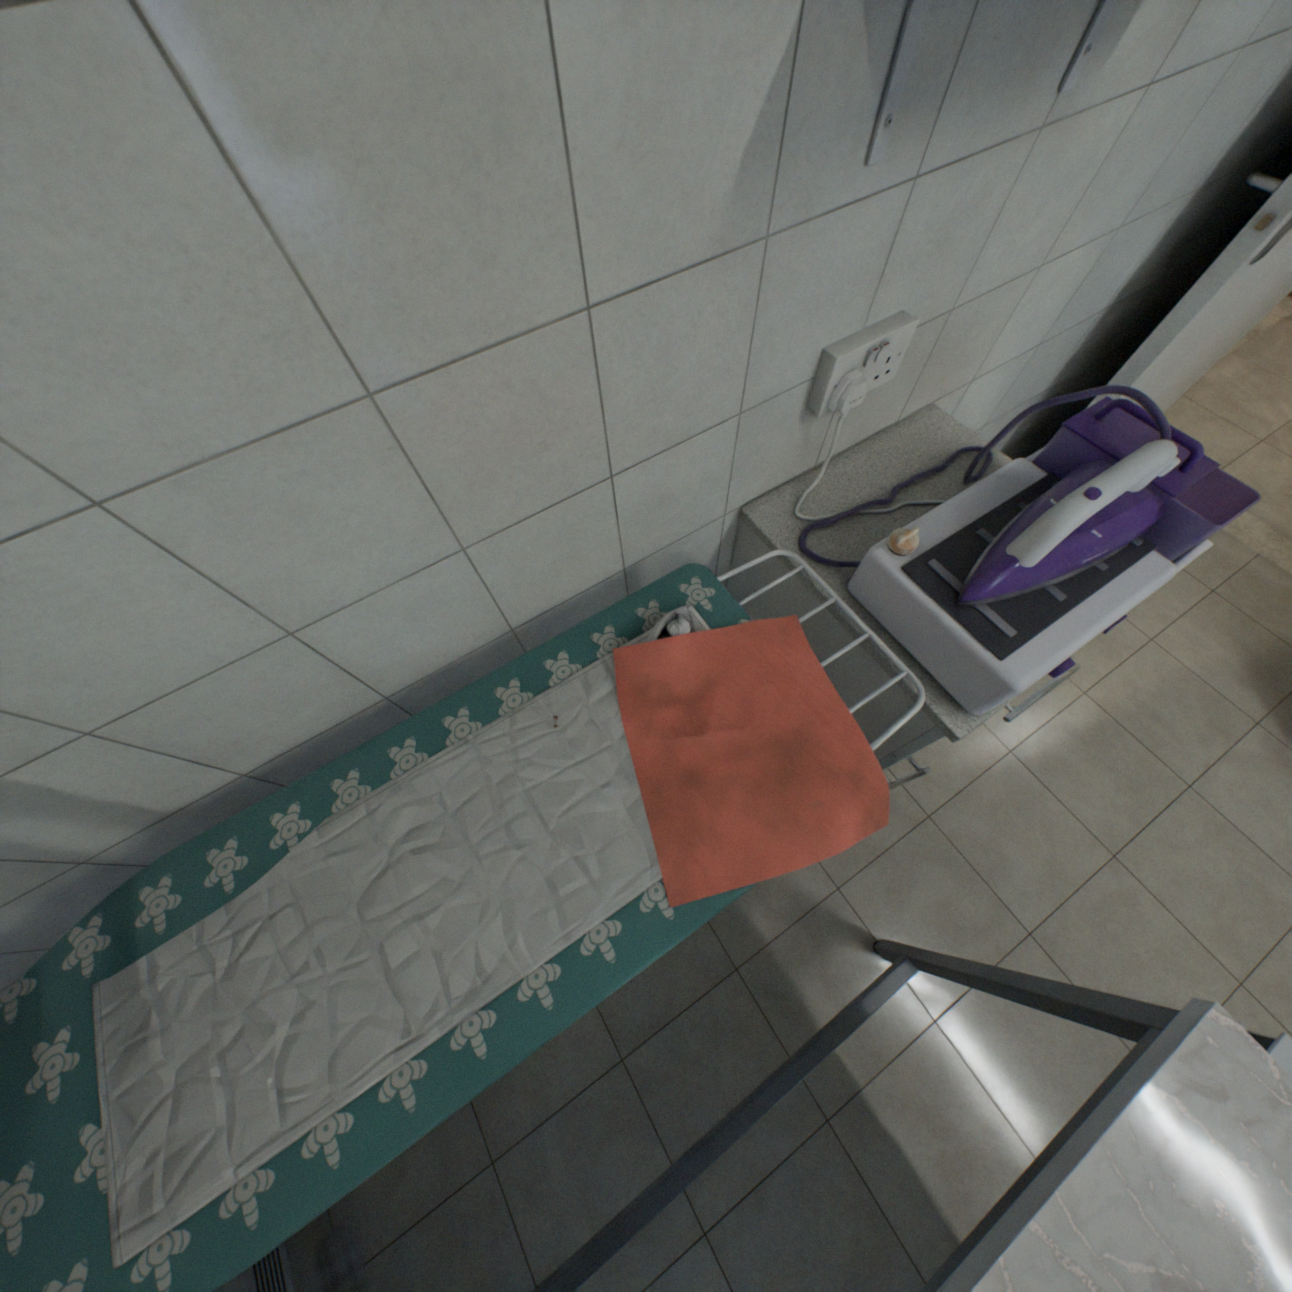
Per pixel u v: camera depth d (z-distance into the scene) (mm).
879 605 694
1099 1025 588
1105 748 1421
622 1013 1179
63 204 247
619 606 671
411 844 538
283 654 541
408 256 338
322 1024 469
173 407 330
